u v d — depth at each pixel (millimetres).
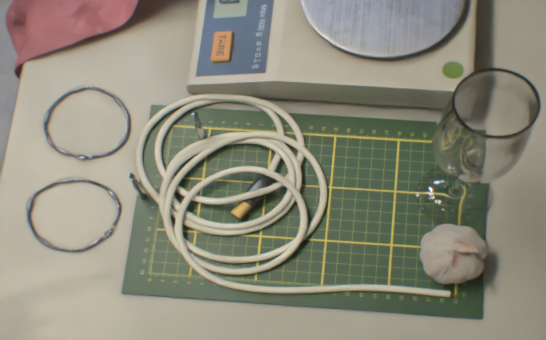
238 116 890
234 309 835
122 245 856
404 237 848
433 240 811
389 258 842
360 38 849
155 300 840
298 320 830
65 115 899
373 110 891
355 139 879
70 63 916
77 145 889
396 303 829
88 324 834
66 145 889
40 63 917
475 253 804
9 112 1880
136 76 909
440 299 829
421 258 816
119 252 854
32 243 860
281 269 842
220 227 848
